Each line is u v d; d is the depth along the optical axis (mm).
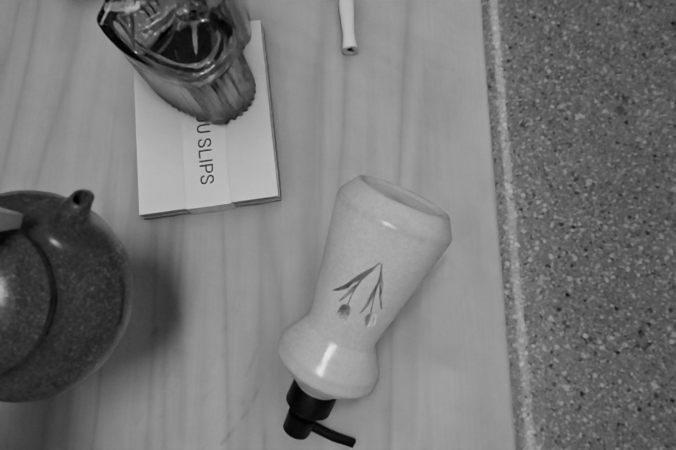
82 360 272
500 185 1298
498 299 396
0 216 239
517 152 1314
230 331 403
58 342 262
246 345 400
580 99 1334
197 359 400
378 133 431
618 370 1188
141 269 418
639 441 1153
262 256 414
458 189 416
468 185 416
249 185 412
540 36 1379
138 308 411
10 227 247
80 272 267
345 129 433
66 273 263
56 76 461
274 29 458
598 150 1302
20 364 257
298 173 427
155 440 389
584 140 1310
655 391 1174
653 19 1370
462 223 410
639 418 1164
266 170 414
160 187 416
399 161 424
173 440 388
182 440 387
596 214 1268
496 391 381
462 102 432
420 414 381
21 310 244
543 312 1225
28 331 248
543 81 1351
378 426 381
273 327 401
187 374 398
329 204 420
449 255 405
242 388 393
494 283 398
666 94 1323
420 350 391
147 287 414
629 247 1246
